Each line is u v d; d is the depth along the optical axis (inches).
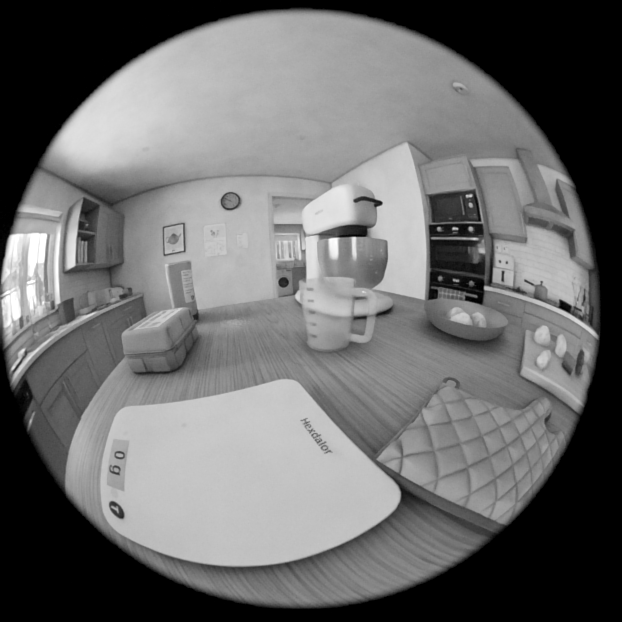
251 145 51.18
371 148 53.32
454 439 2.64
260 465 3.39
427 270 55.84
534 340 4.46
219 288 88.85
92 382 22.80
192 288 17.10
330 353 10.69
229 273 89.22
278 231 225.29
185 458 3.11
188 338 11.32
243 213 84.36
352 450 3.73
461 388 5.49
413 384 6.82
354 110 29.97
